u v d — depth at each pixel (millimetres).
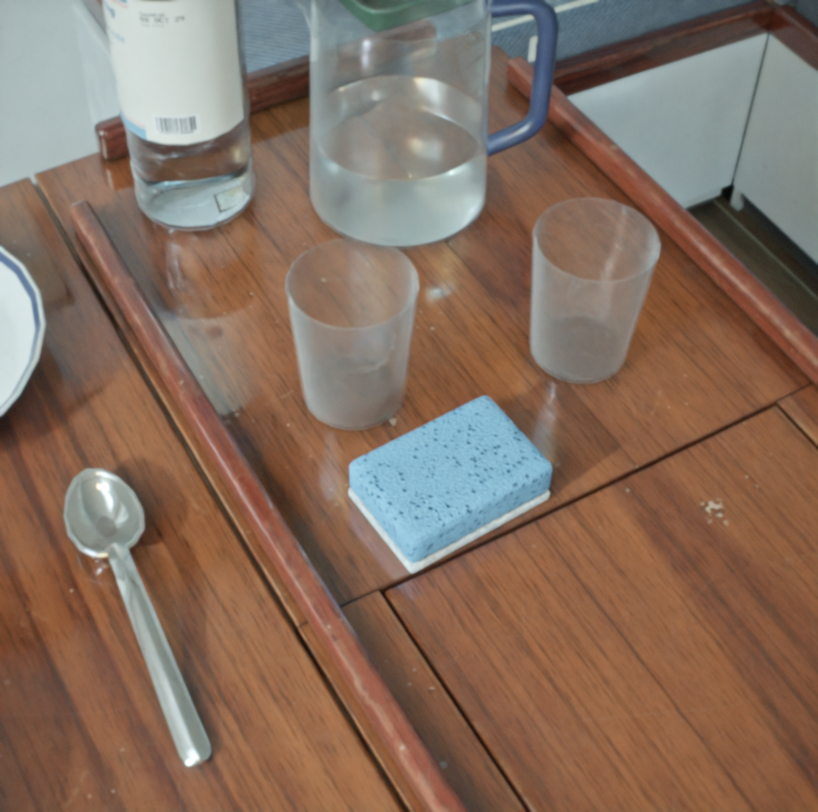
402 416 790
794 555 729
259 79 956
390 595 710
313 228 895
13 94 1908
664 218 887
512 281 865
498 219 904
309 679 676
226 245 883
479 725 660
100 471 739
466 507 709
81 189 919
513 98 993
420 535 697
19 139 1971
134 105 811
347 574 718
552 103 959
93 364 813
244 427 782
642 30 1675
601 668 682
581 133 940
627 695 672
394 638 692
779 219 1914
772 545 734
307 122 970
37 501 745
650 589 714
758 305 831
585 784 640
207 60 784
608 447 777
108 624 694
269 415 789
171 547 727
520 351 825
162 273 865
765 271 1942
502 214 907
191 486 754
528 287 862
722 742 655
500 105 987
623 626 699
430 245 886
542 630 697
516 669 682
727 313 850
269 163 939
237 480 731
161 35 761
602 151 925
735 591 714
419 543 698
